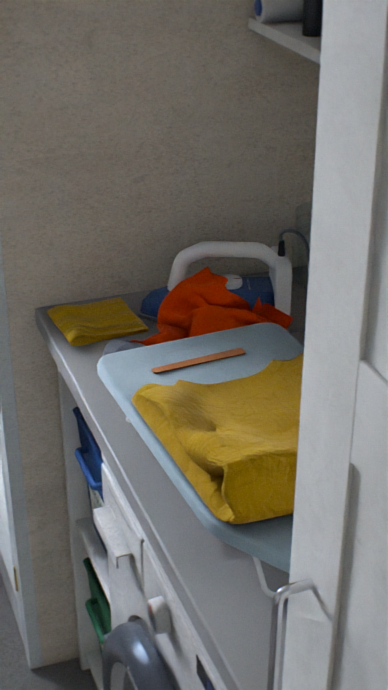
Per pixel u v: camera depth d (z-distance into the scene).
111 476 1.593
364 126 0.692
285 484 1.217
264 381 1.484
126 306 1.910
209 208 1.960
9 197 1.809
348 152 0.720
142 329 1.829
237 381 1.486
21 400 2.004
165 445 1.342
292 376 1.486
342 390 0.792
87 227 1.888
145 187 1.893
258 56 1.854
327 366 0.811
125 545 1.537
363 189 0.709
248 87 1.875
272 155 1.956
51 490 2.126
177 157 1.889
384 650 0.808
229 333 1.633
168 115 1.845
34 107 1.751
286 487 1.217
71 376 1.705
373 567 0.803
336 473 0.827
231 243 1.823
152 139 1.855
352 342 0.763
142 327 1.837
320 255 0.789
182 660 1.356
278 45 1.858
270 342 1.608
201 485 1.257
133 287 1.979
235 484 1.189
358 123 0.699
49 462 2.092
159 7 1.749
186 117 1.859
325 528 0.866
